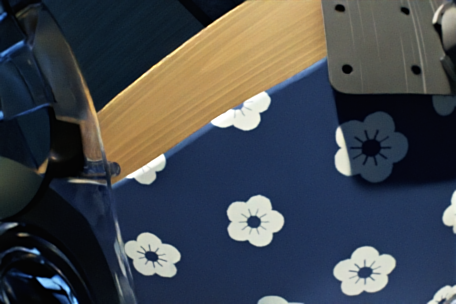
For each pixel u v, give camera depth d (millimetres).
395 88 168
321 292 202
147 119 217
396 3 160
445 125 172
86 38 1045
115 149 226
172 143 215
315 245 200
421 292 184
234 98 202
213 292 221
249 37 195
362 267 194
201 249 219
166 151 216
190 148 211
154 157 219
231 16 196
